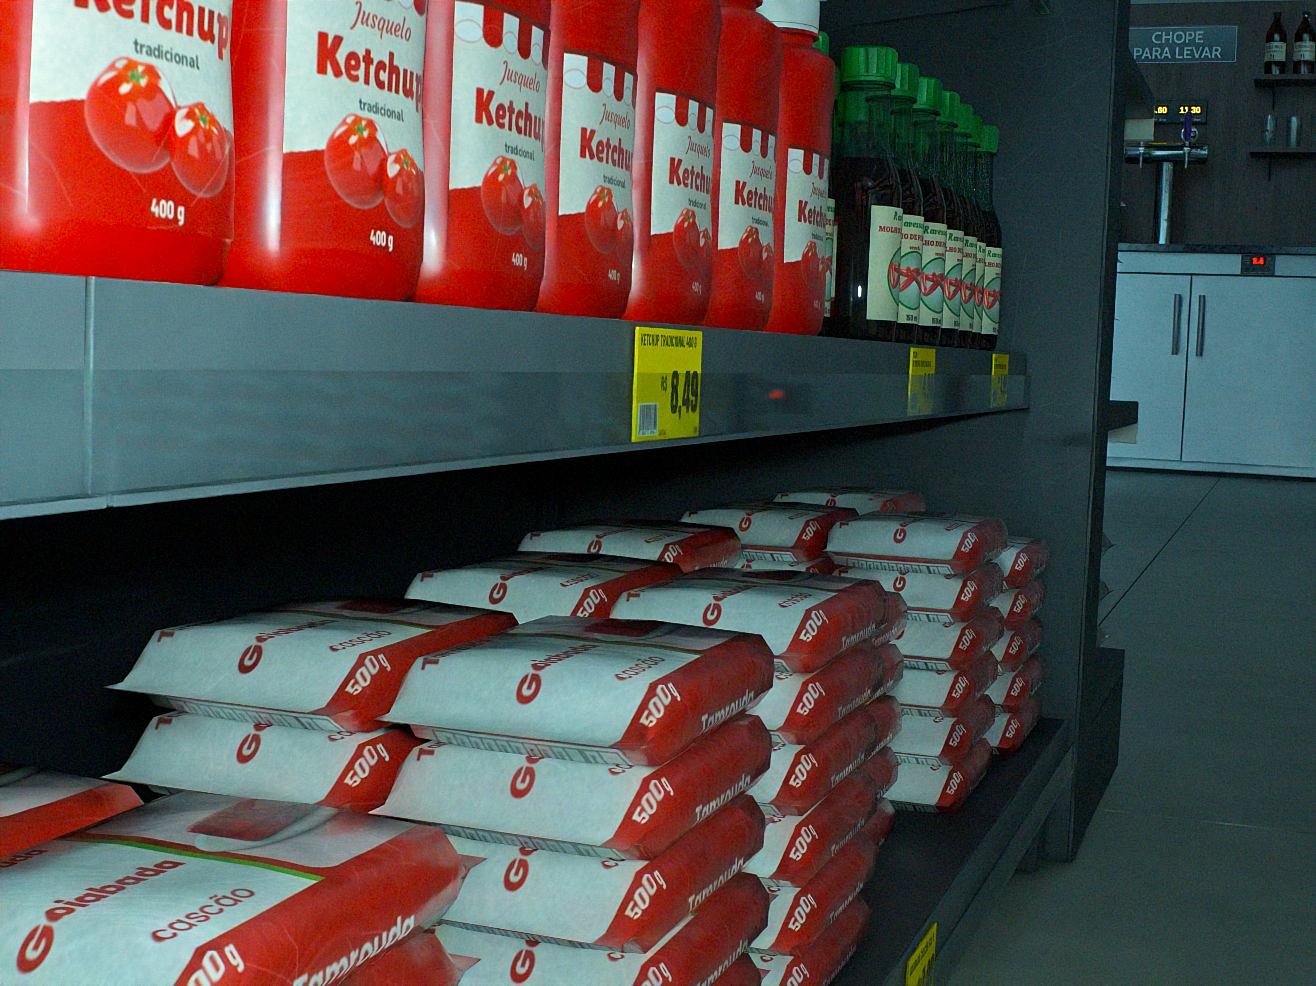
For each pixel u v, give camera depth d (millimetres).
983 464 1423
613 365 569
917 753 1073
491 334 483
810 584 790
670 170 678
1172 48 7543
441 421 458
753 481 1491
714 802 589
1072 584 1404
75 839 455
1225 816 1631
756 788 718
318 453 402
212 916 399
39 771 521
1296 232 7415
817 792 726
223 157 395
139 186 366
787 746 735
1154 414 7053
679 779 563
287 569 1148
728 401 685
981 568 1145
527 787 556
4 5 345
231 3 400
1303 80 7220
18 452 307
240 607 1099
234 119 425
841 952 783
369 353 421
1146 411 7063
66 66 349
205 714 600
